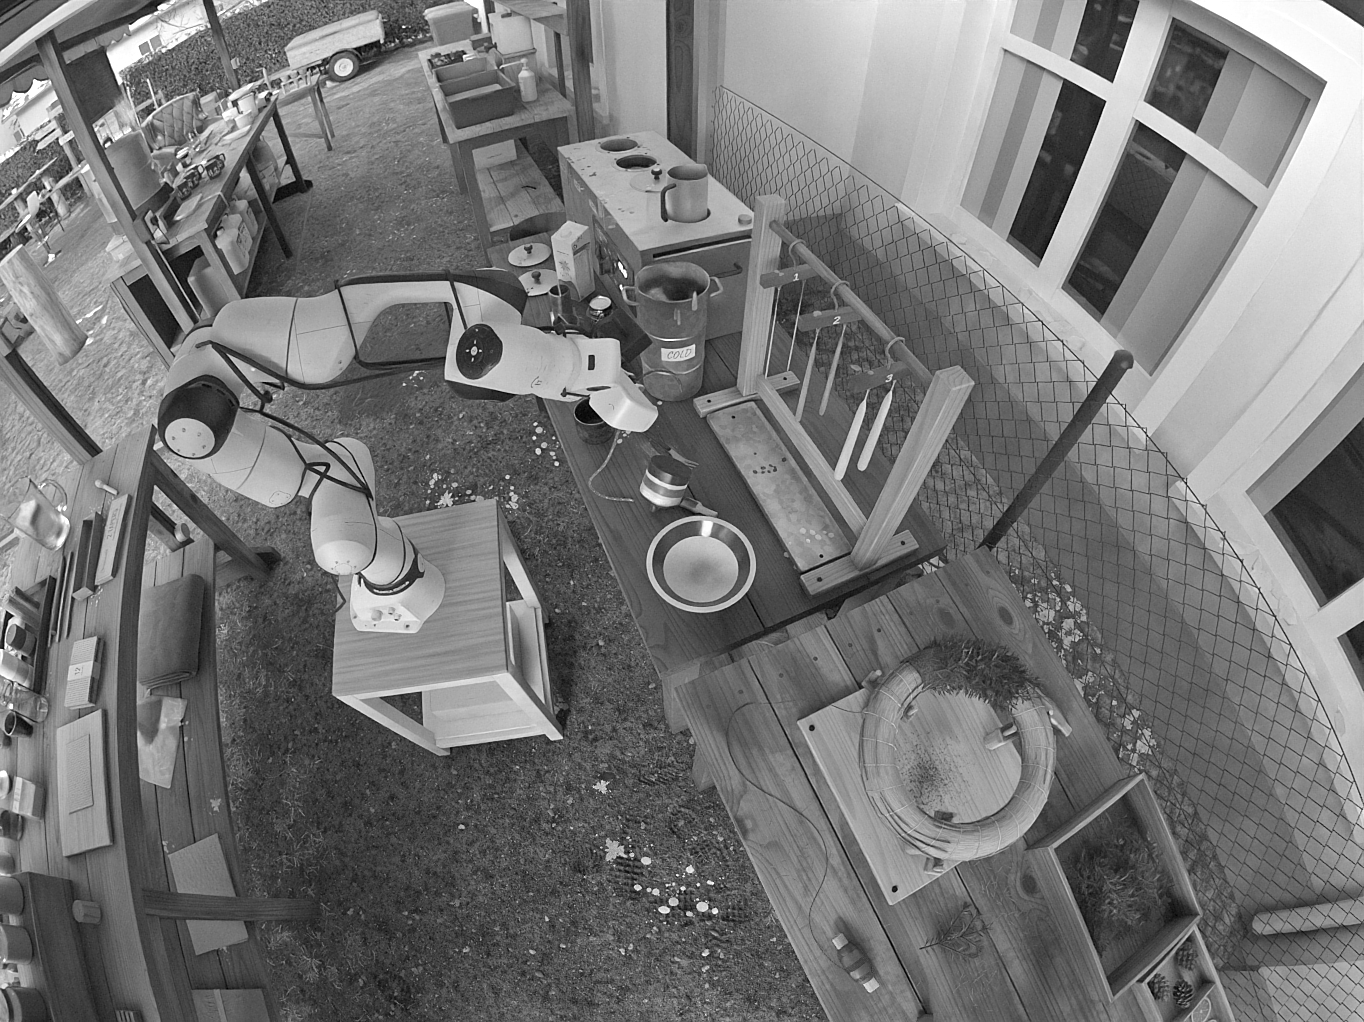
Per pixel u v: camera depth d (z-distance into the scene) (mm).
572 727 1669
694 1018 1242
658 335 1179
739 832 795
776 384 1347
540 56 3050
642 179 1331
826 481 1152
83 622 943
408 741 1629
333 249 3109
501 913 1383
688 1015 1246
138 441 1232
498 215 2621
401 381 2417
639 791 1576
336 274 2939
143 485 1174
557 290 1460
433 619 1143
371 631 1126
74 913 570
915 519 1185
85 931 594
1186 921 600
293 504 2079
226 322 533
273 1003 954
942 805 788
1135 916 642
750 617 1074
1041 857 704
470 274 695
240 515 2055
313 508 835
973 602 976
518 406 2318
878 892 736
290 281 2951
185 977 934
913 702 875
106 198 1359
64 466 2254
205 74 5342
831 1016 642
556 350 716
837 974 676
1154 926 646
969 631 948
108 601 975
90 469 1188
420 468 2160
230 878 1108
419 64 5844
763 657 930
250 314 547
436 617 1146
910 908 720
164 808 1178
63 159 4710
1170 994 572
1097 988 576
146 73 4560
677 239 1182
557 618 1848
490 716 1533
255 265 3120
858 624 958
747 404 1327
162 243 1712
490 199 2726
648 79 1846
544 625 1829
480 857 1463
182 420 530
